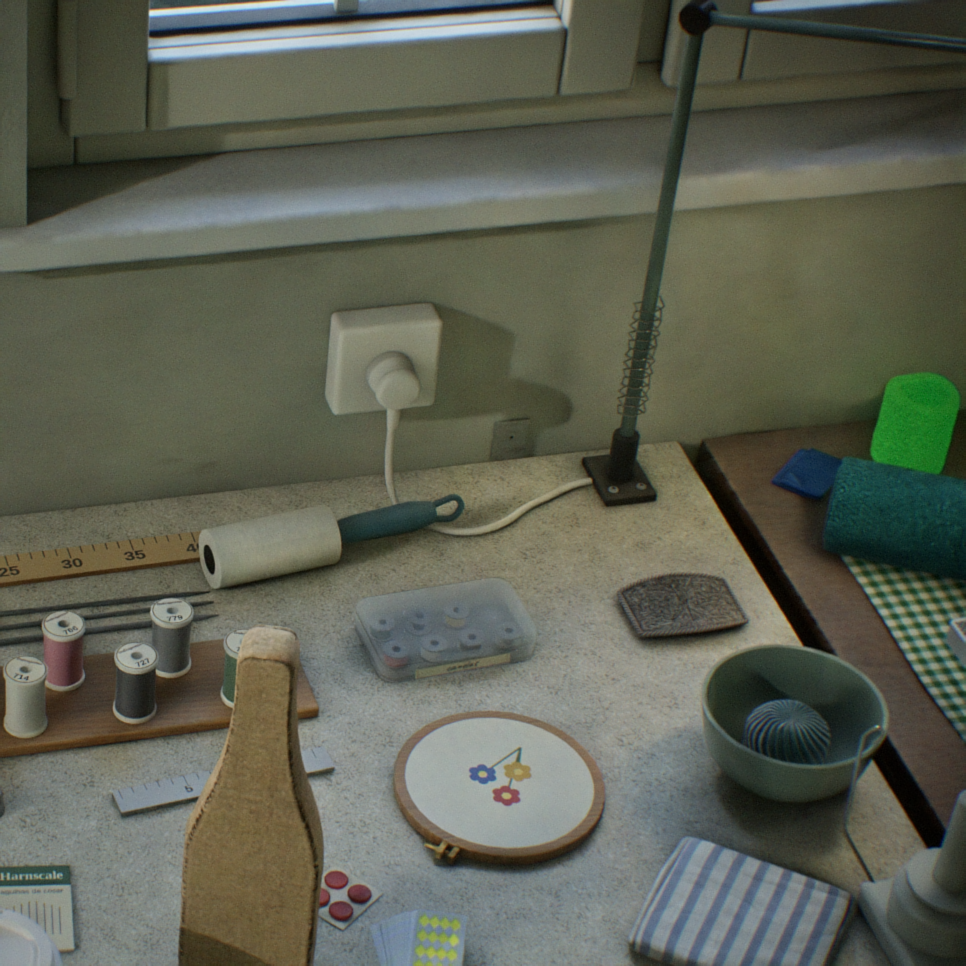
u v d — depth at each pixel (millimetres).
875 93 2238
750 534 2242
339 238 2085
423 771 1975
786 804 1977
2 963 1659
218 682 2039
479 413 2252
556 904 1890
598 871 1917
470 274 2161
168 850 1915
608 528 2219
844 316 2279
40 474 2185
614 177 2126
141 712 1995
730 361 2280
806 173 2151
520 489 2255
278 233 2069
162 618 2012
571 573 2172
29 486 2190
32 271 2063
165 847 1917
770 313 2258
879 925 1865
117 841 1920
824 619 2141
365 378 2163
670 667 2089
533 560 2183
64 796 1952
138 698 1986
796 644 2116
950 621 2143
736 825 1958
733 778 1954
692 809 1969
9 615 2104
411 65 2091
